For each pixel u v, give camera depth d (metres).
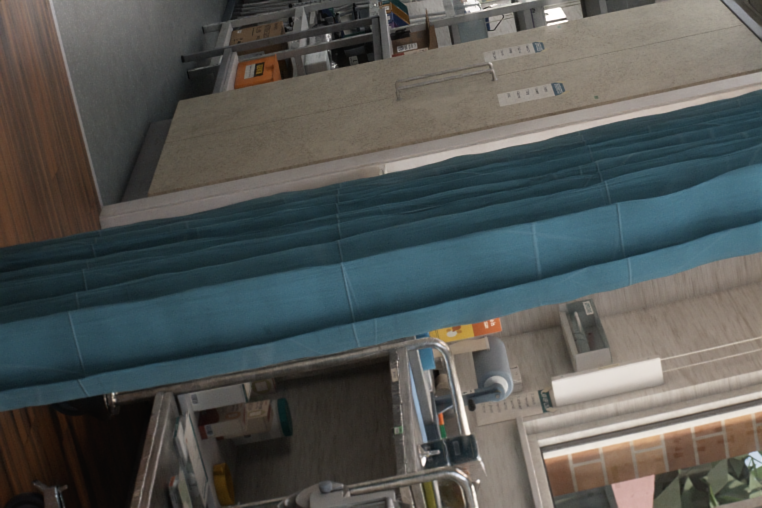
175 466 3.921
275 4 9.940
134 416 5.038
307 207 2.966
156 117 6.620
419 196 2.960
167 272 2.863
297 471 4.688
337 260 2.781
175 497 3.749
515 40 6.335
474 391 4.420
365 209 2.905
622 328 5.199
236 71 7.456
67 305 2.777
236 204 3.121
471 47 6.362
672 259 2.722
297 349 2.689
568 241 2.727
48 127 4.745
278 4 9.941
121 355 2.694
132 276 2.866
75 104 5.165
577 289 2.720
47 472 3.927
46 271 2.932
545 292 2.707
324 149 5.476
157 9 7.205
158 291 2.774
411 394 3.887
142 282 2.778
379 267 2.699
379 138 5.477
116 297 2.777
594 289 2.730
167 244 2.921
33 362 2.692
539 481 4.459
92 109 5.415
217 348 2.708
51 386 2.653
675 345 5.006
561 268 2.734
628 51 5.889
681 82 5.418
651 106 5.187
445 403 4.414
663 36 5.986
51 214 4.562
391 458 4.663
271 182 5.179
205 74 7.711
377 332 2.696
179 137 5.943
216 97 6.380
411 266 2.704
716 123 2.990
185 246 2.914
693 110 3.151
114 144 5.660
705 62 5.578
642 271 2.724
